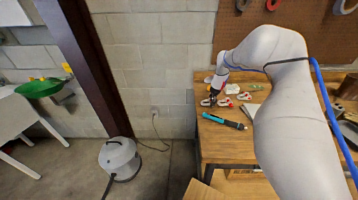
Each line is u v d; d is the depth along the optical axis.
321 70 1.097
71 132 1.703
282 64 0.260
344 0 0.744
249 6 0.826
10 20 0.803
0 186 1.272
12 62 1.130
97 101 1.062
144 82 1.214
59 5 0.674
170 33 0.955
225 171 1.132
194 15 0.883
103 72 1.139
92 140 1.738
